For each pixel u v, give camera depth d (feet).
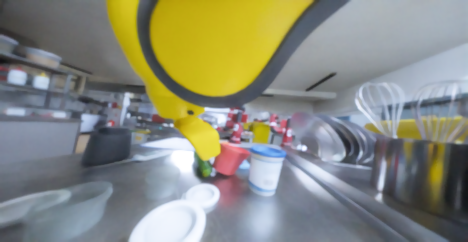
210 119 16.715
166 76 0.206
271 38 0.185
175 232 0.334
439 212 0.546
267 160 0.742
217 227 0.485
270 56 0.206
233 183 0.870
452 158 0.544
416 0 3.778
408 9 4.054
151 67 0.224
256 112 17.413
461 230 0.465
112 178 0.764
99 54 9.599
